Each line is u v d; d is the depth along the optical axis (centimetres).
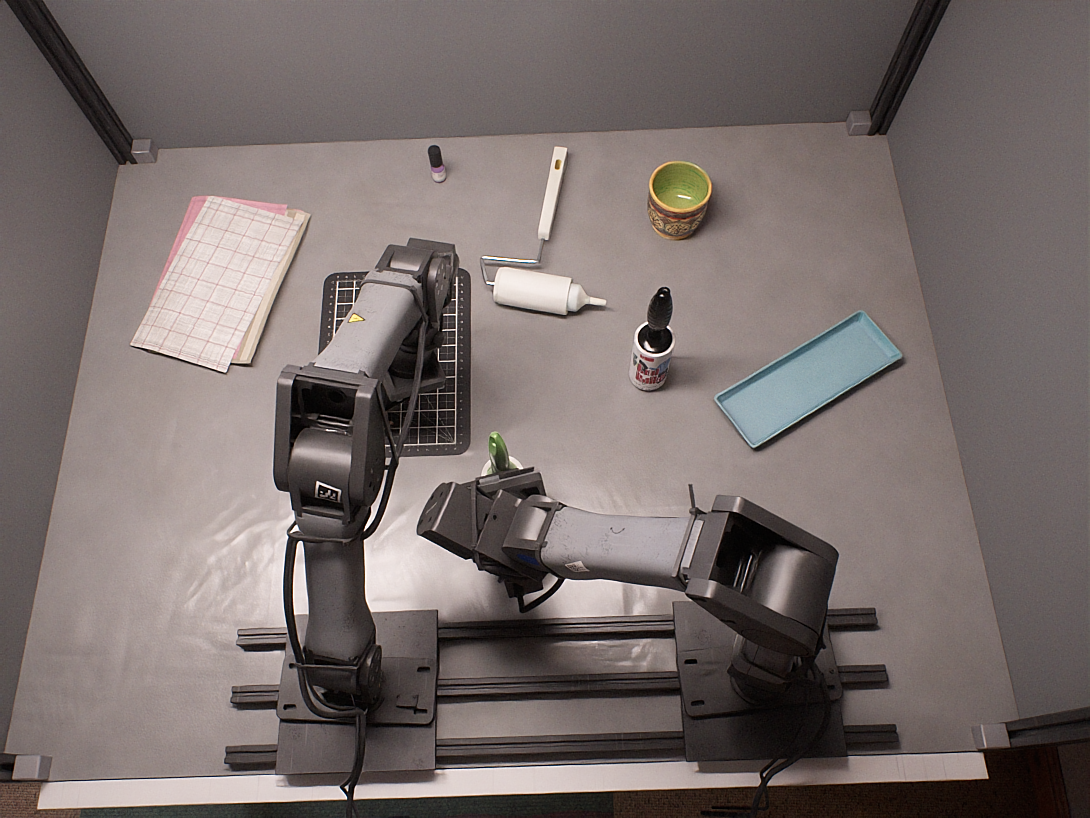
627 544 75.0
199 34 121.9
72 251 126.6
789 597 69.0
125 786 105.5
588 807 180.2
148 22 119.8
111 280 133.1
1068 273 92.8
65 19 119.0
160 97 132.4
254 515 118.1
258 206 136.3
